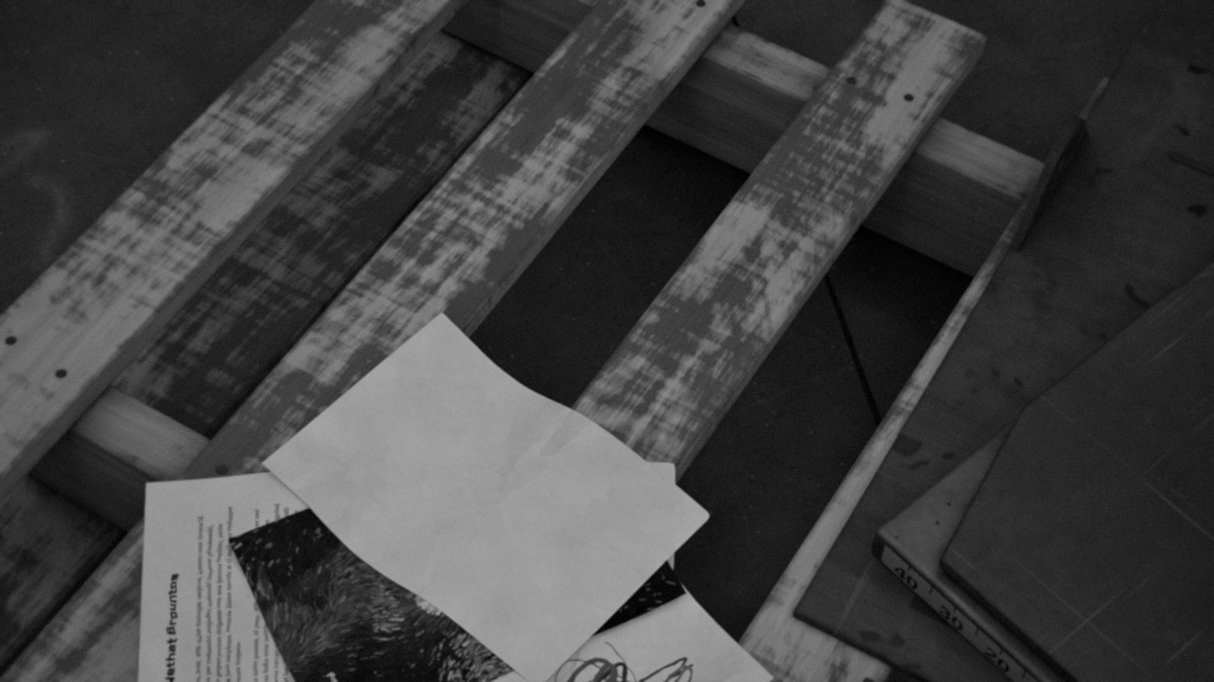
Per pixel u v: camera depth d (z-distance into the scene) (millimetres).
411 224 1274
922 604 1119
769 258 1268
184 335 1358
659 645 1118
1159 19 1594
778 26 1574
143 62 1527
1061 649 1064
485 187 1294
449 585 1118
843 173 1312
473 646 1097
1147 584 1090
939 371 1213
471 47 1526
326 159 1455
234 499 1148
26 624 1226
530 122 1329
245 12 1562
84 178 1457
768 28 1572
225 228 1266
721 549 1294
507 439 1187
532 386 1364
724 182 1477
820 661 1102
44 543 1260
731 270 1261
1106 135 1332
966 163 1347
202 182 1288
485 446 1185
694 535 1299
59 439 1218
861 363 1385
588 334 1391
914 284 1427
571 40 1374
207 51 1536
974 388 1207
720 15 1395
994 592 1083
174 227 1265
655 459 1176
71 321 1220
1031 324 1237
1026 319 1239
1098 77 1554
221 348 1353
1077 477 1129
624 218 1454
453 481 1171
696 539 1297
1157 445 1143
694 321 1237
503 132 1323
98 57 1528
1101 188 1305
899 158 1323
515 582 1119
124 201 1276
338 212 1426
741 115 1420
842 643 1109
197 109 1501
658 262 1431
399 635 1101
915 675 1095
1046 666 1072
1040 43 1573
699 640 1118
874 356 1389
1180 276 1264
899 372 1381
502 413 1202
